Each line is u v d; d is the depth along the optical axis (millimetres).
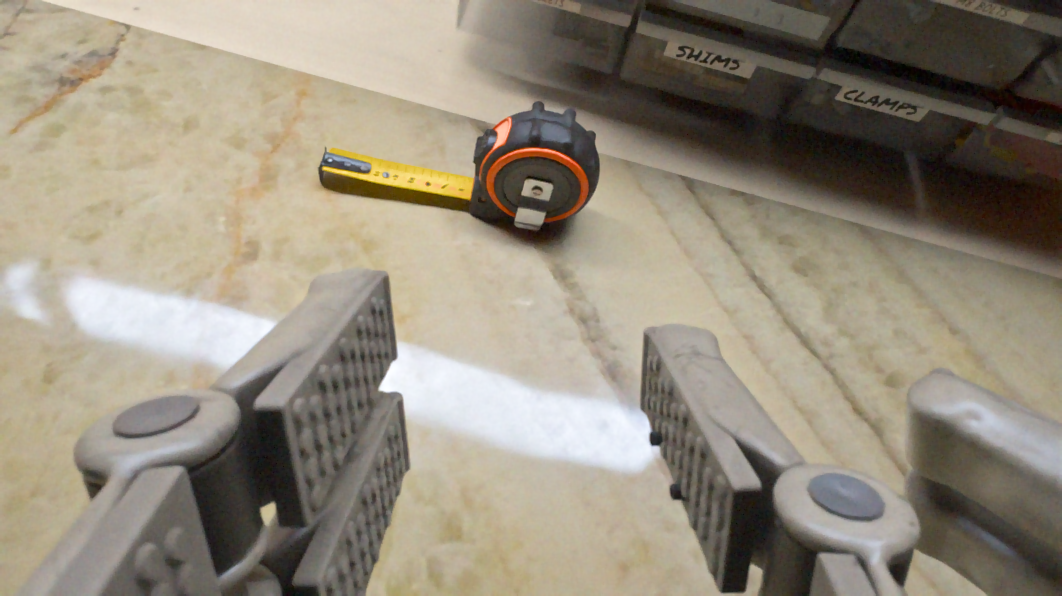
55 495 232
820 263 371
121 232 300
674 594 249
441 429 272
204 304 286
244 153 342
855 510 63
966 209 426
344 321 86
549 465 271
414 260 321
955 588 271
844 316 350
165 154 332
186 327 278
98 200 309
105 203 308
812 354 331
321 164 330
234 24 404
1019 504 95
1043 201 447
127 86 356
